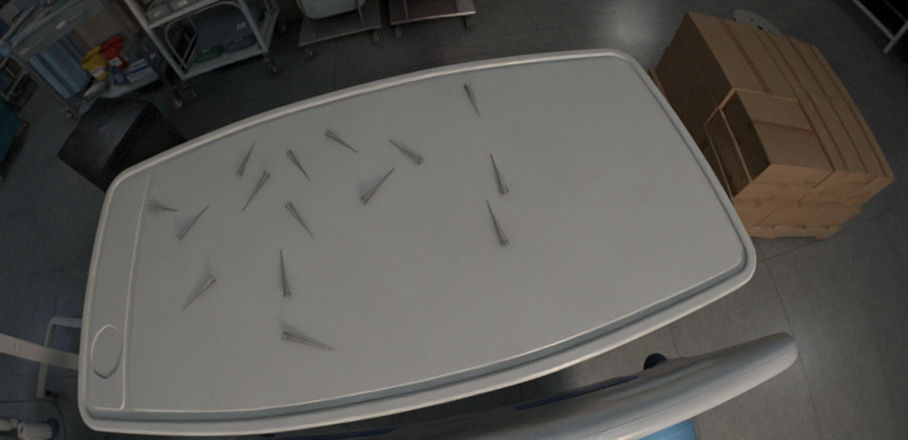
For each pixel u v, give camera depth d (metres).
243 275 0.371
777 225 1.196
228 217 0.406
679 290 0.342
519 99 0.465
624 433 0.283
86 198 1.586
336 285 0.363
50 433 0.673
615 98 0.462
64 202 1.592
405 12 1.790
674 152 0.419
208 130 1.716
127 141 1.202
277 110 0.479
